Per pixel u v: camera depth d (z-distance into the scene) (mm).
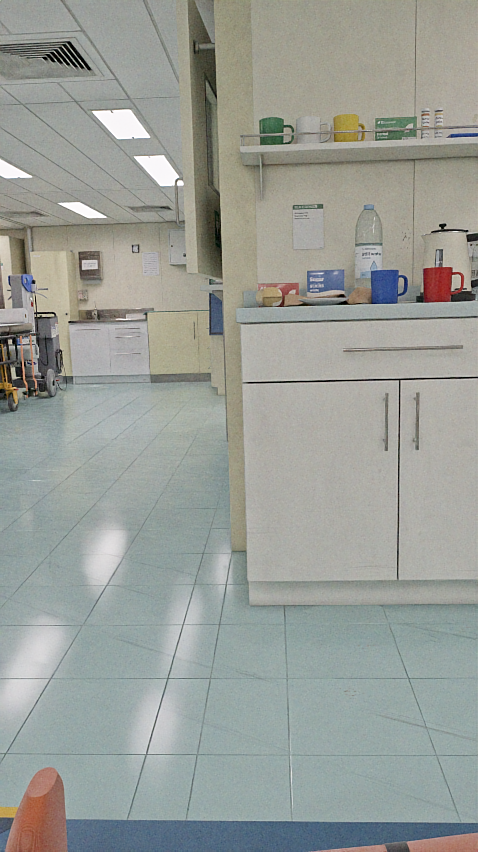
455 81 2275
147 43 2970
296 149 2146
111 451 4518
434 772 1335
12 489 3606
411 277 2390
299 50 2282
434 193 2339
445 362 1893
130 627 1989
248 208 2374
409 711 1538
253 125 2327
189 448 4542
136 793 1301
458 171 2323
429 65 2271
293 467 1963
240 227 2387
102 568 2454
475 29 2245
